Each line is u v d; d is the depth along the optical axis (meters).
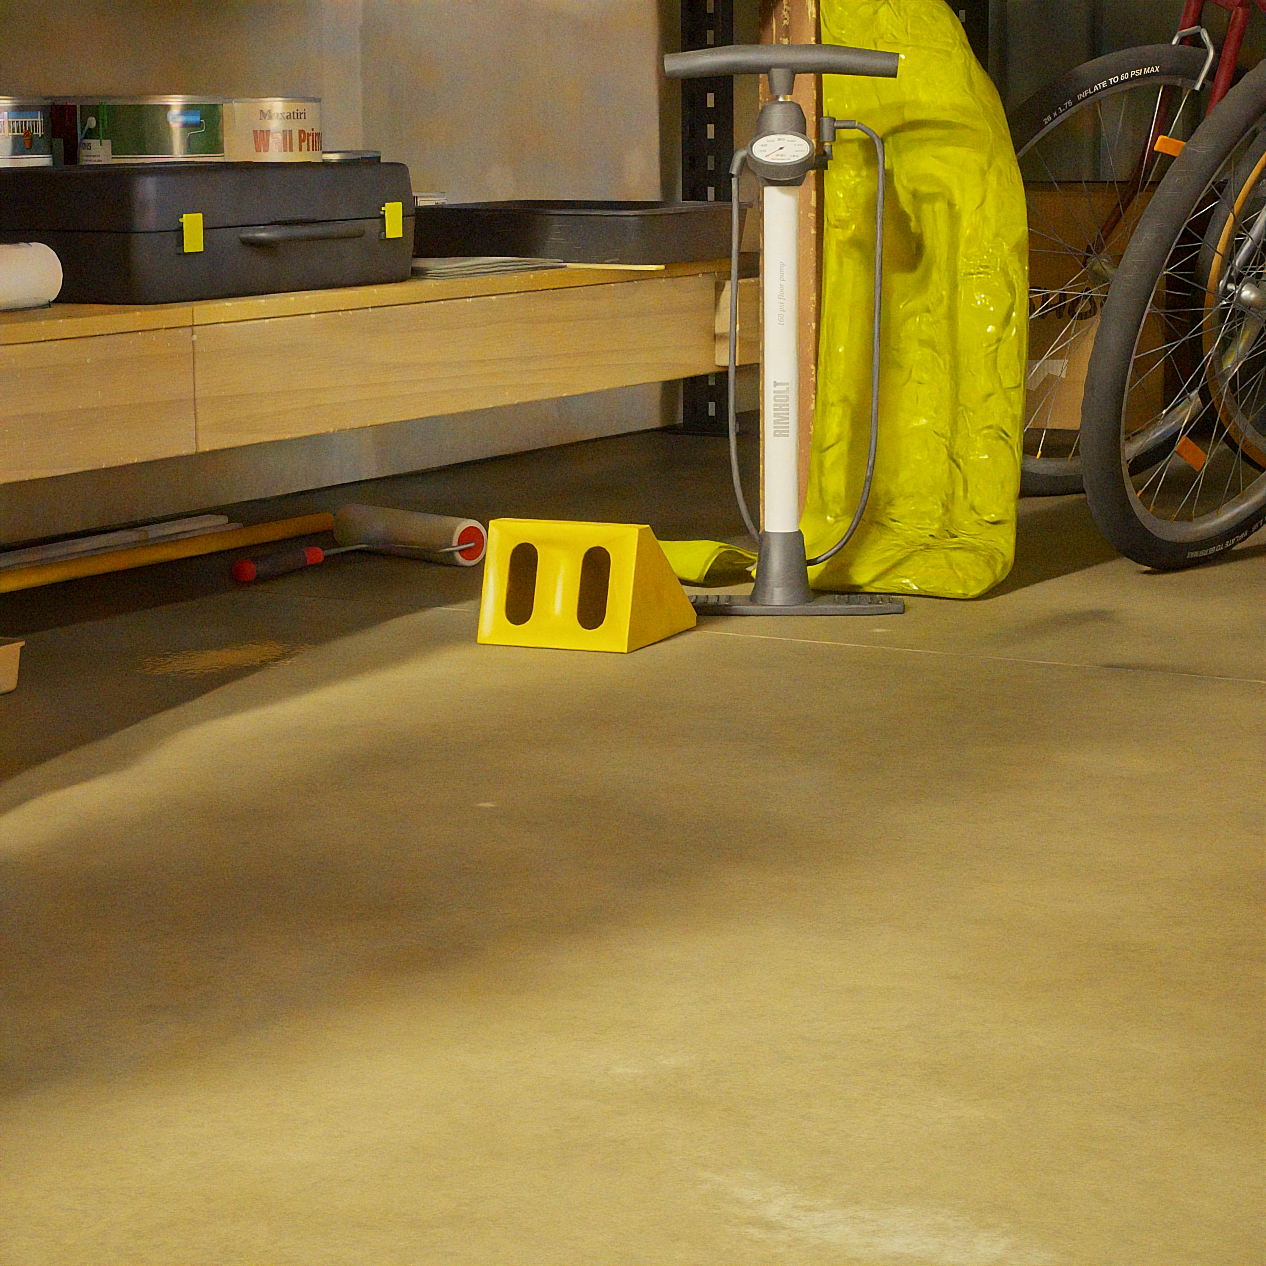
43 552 3.930
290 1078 1.884
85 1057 1.929
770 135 3.461
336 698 3.072
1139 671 3.181
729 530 4.230
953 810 2.573
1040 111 4.217
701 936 2.194
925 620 3.498
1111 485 3.625
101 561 3.863
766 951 2.155
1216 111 3.492
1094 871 2.368
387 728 2.924
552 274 3.580
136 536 4.082
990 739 2.853
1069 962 2.122
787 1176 1.707
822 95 3.856
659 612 3.374
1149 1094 1.841
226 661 3.272
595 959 2.138
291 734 2.900
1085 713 2.969
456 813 2.576
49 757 2.808
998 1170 1.714
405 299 3.343
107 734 2.907
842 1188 1.688
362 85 4.661
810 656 3.280
